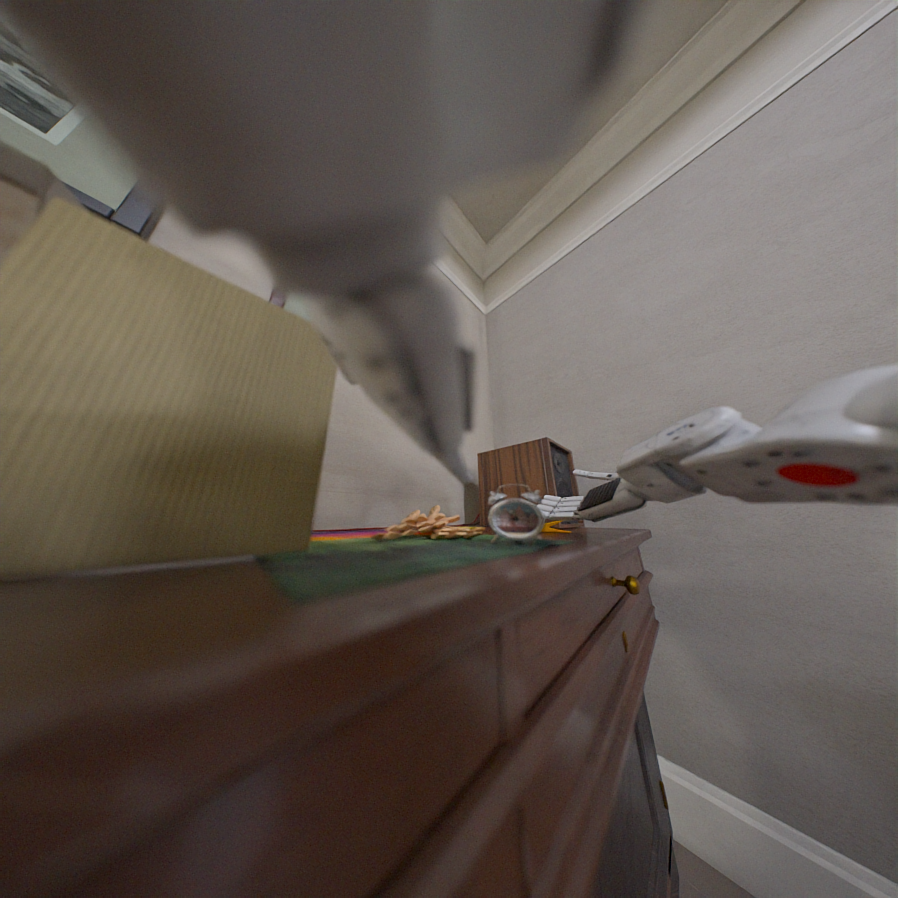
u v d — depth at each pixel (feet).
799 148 1.961
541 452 2.059
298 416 0.676
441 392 0.266
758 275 1.972
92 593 0.297
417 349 0.205
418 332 0.190
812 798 1.360
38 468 0.386
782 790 1.428
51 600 0.272
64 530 0.389
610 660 0.925
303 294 0.190
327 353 0.782
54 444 0.401
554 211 3.658
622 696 0.877
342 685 0.201
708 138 2.399
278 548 0.577
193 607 0.253
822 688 1.408
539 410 3.183
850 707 1.339
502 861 0.384
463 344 0.253
